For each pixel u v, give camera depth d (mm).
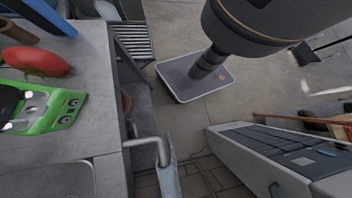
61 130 170
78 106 173
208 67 600
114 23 548
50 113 135
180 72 843
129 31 563
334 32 1753
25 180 266
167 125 1012
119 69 890
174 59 860
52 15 158
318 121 686
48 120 135
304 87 1397
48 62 146
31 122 126
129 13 846
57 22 166
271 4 173
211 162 894
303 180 293
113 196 163
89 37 208
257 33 227
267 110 1230
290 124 1103
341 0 147
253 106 1210
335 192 250
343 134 639
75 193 277
